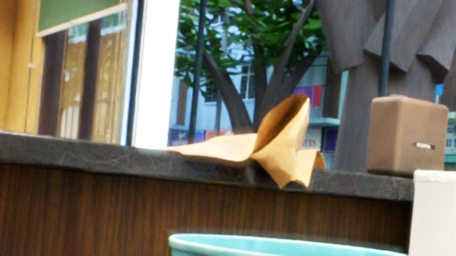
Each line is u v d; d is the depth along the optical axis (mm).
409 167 1218
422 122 1228
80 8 4489
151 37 3858
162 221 1108
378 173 1232
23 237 1009
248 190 1178
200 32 6651
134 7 3804
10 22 5539
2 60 5525
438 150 1252
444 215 697
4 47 5527
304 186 1051
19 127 5324
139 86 3857
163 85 3905
